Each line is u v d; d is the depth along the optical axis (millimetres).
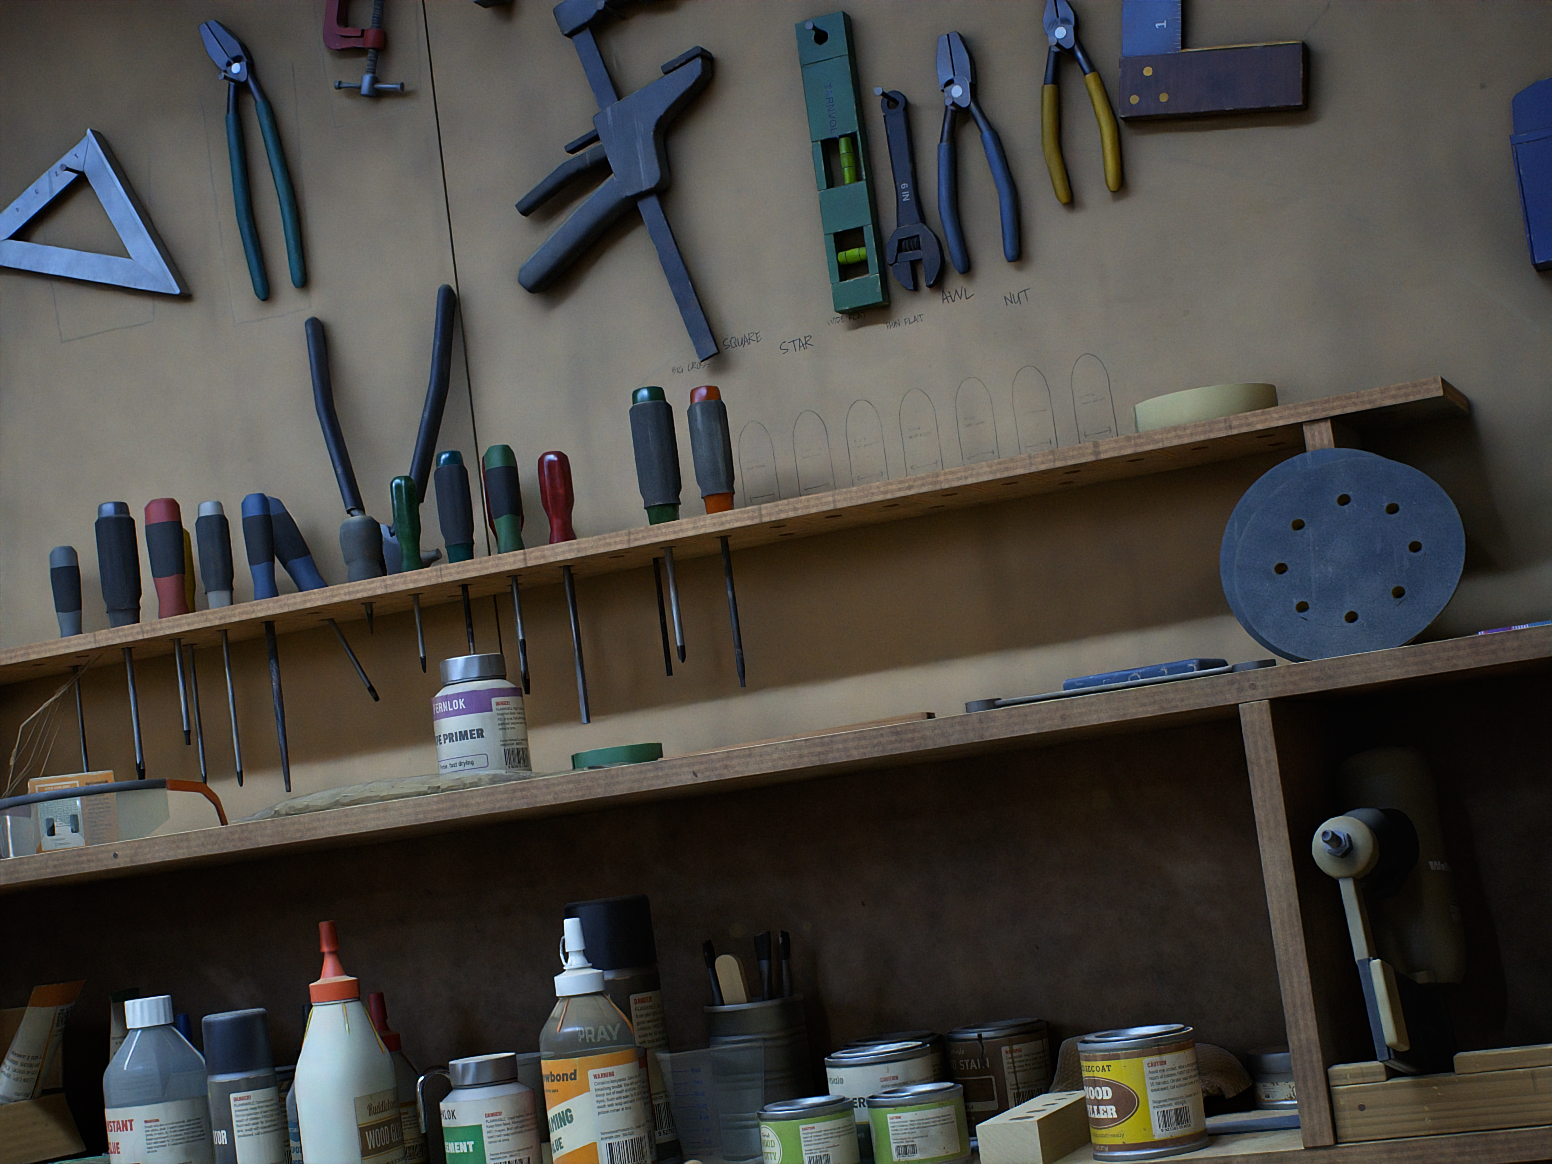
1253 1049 1801
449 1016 2096
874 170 1996
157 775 2229
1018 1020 1890
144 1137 1879
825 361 2005
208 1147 1901
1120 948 1884
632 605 2060
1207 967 1859
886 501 1860
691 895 2017
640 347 2067
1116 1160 1604
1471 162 1821
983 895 1926
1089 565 1917
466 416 2126
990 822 1926
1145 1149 1596
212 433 2222
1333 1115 1547
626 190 2049
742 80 2043
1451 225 1825
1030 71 1951
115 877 2117
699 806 2018
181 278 2234
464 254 2133
